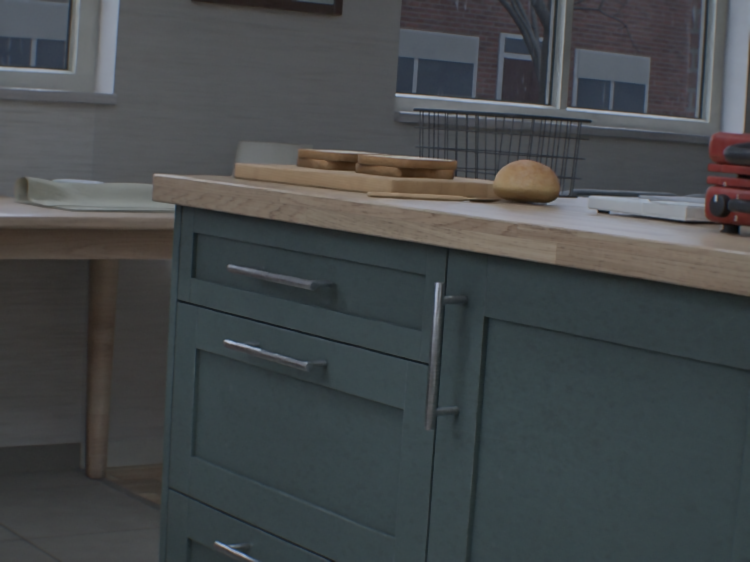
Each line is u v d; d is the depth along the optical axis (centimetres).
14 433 428.2
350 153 232.8
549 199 214.0
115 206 386.3
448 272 187.7
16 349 426.1
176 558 239.5
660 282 160.8
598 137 542.2
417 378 192.4
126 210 378.4
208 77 451.6
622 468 166.1
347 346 203.9
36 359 429.9
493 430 182.6
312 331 210.1
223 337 228.0
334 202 199.1
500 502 181.6
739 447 153.2
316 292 210.7
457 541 186.4
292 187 218.3
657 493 162.0
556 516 174.1
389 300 198.1
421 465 191.8
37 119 422.3
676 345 159.0
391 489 197.9
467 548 185.3
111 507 400.8
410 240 187.0
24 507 393.1
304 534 211.9
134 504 405.8
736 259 147.4
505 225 173.6
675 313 159.1
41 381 431.5
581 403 171.1
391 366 196.6
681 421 159.4
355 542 202.7
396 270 197.0
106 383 428.2
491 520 182.8
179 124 447.9
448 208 189.0
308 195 203.6
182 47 445.6
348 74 479.5
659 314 160.9
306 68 470.6
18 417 428.5
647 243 156.7
